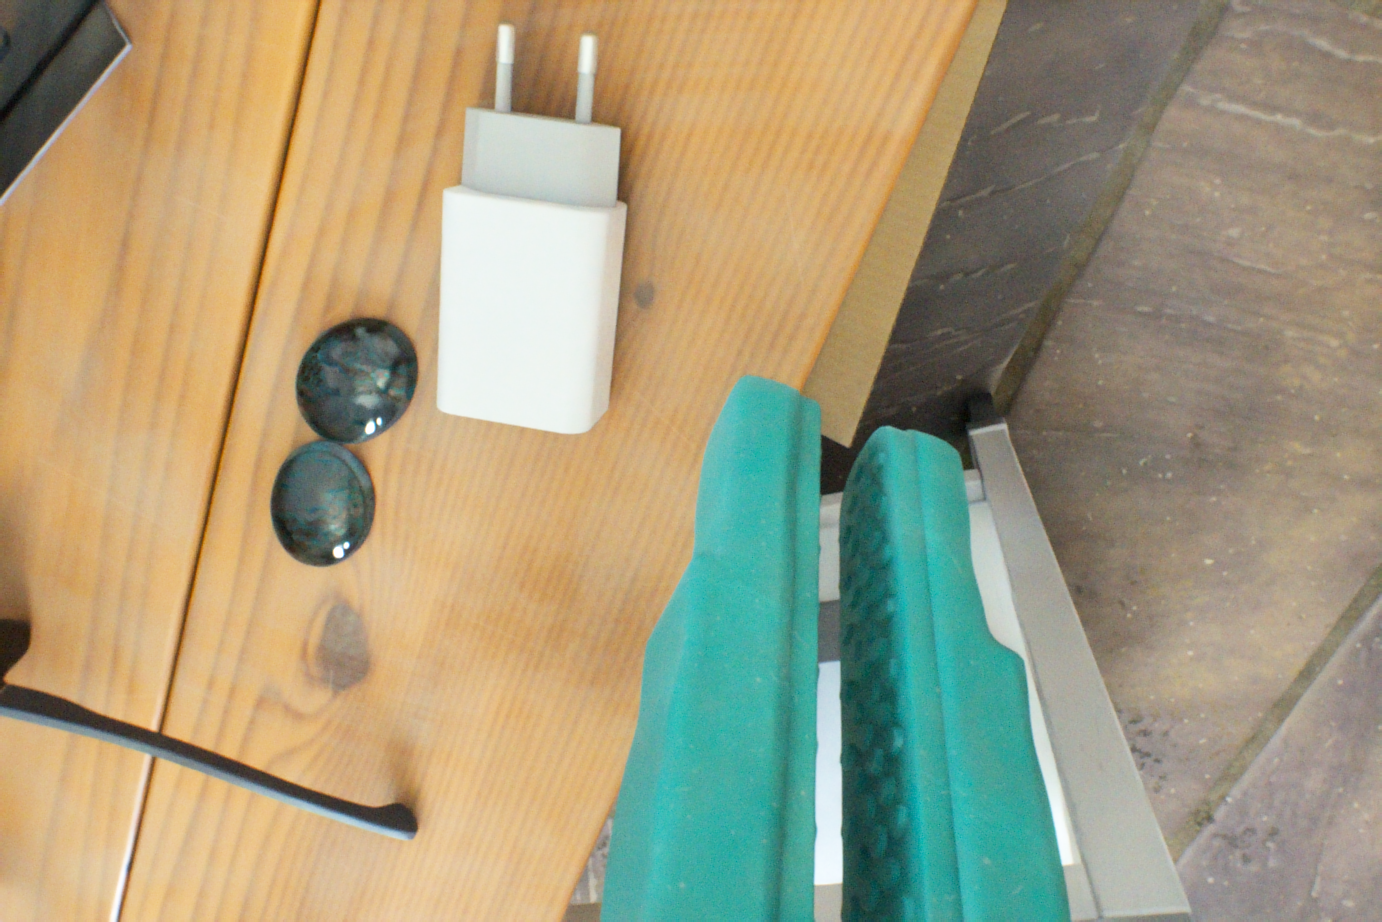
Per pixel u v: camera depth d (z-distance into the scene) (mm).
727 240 234
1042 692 516
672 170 231
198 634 299
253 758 311
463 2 226
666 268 239
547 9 224
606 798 293
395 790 306
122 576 296
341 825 314
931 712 96
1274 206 896
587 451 258
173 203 254
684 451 253
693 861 76
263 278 257
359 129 240
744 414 121
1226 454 973
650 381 249
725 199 231
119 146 251
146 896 339
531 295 218
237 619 294
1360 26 841
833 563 839
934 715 96
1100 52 878
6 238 265
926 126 622
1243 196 897
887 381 1006
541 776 295
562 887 307
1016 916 82
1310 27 847
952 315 975
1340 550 986
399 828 298
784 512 109
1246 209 900
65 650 309
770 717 88
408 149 239
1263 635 1028
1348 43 846
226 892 332
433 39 230
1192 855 1126
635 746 97
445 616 282
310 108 240
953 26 211
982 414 937
